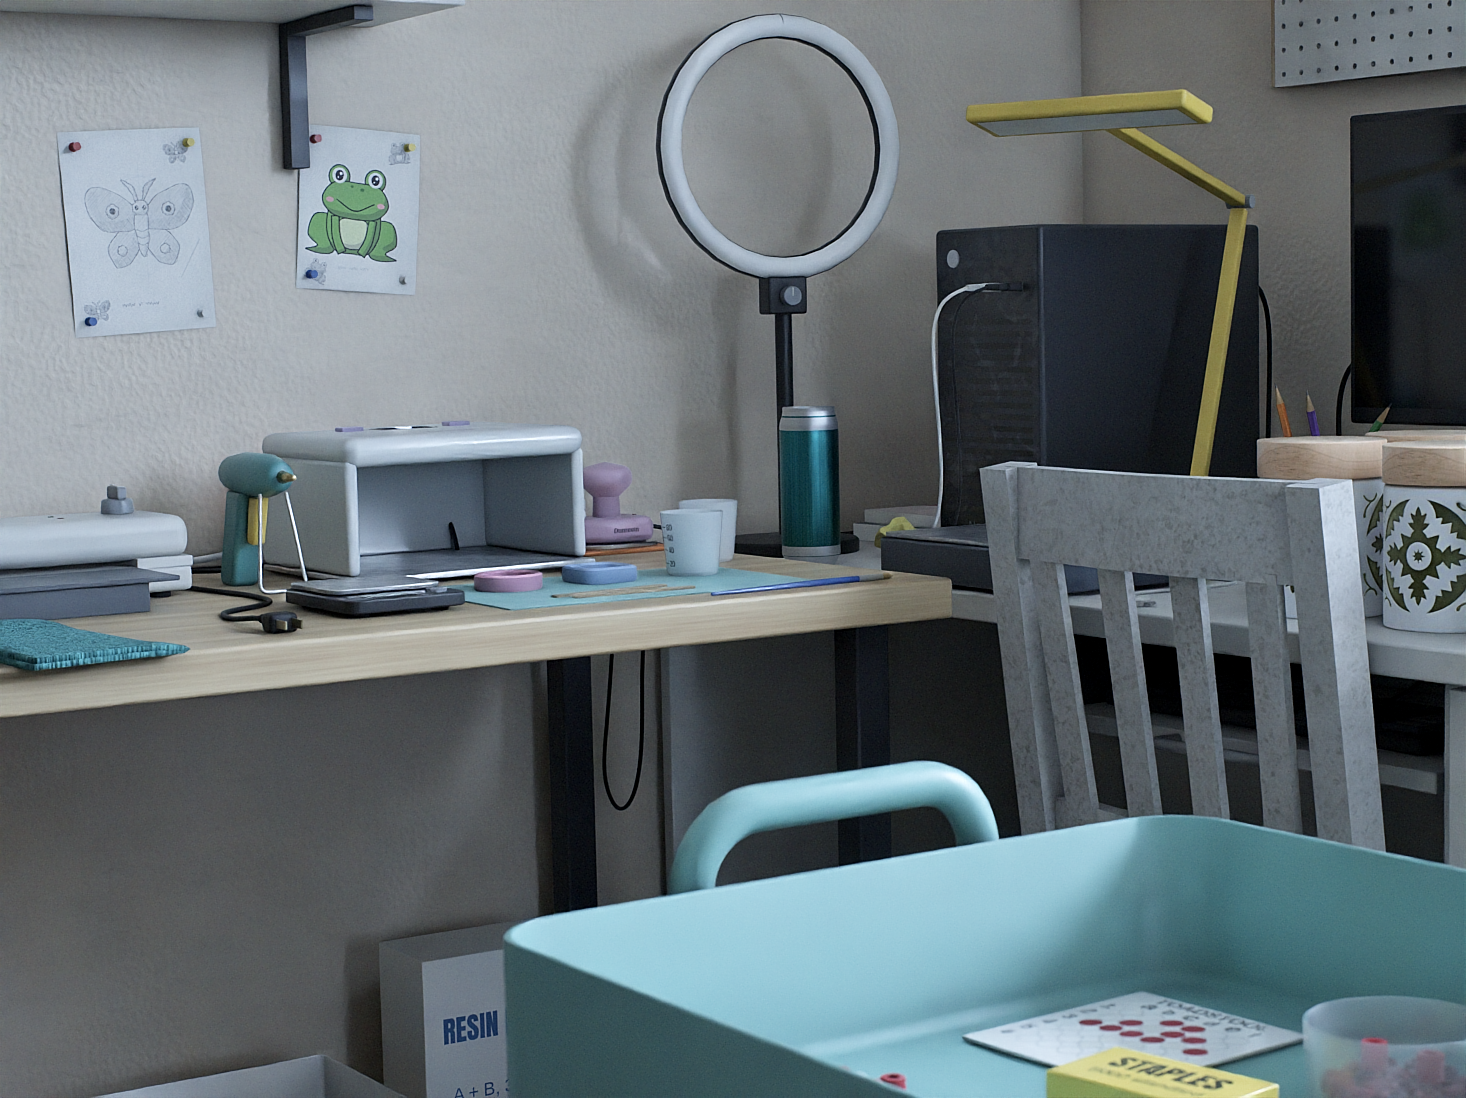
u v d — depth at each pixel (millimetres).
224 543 2305
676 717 2795
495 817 2716
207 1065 2553
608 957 955
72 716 2454
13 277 2397
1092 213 3101
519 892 2738
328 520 2294
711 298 2827
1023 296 2556
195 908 2536
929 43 2971
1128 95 2271
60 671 1806
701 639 2102
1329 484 1884
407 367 2628
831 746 2913
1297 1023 1041
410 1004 2485
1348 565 1895
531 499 2454
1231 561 1959
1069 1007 1073
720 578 2264
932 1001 1042
